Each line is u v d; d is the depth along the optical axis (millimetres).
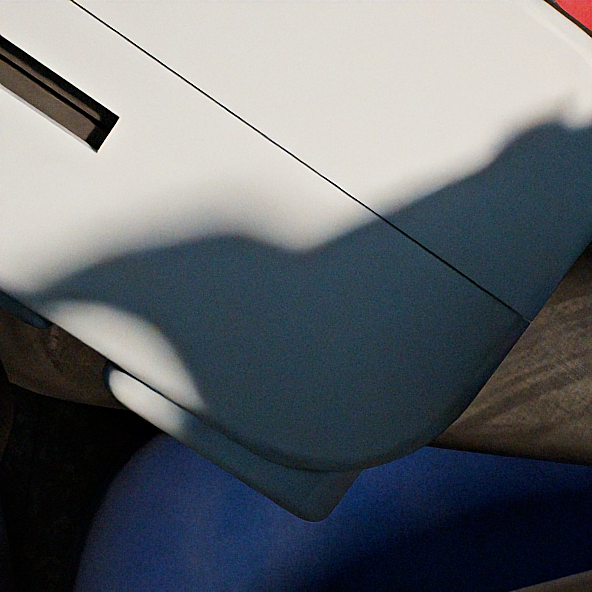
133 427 1131
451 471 614
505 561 601
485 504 606
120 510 662
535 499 602
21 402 1154
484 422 332
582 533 594
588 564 592
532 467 609
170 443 661
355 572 616
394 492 615
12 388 1156
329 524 619
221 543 632
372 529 615
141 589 647
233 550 630
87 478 1141
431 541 609
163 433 671
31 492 1154
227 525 631
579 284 324
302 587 622
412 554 610
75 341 359
